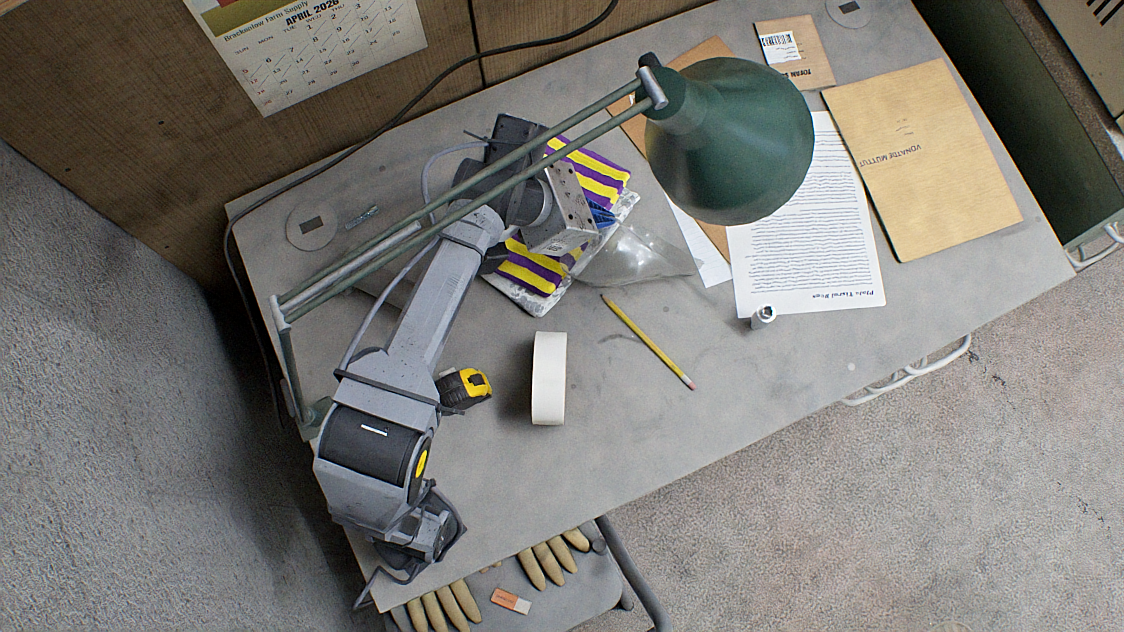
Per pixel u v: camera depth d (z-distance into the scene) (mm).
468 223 778
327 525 1559
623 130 1189
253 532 1157
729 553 1787
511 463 1089
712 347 1121
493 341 1124
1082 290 1914
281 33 911
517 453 1091
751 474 1824
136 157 991
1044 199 1230
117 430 869
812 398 1105
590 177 1161
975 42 1224
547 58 1230
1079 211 1159
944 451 1831
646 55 657
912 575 1770
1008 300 1134
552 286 1107
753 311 1130
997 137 1191
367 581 1055
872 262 1146
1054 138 1146
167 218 1158
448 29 1054
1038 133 1177
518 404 1106
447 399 1041
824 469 1825
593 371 1115
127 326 1015
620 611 1761
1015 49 1142
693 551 1788
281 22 893
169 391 1071
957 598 1757
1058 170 1168
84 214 1007
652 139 754
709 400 1105
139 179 1037
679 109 629
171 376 1101
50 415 734
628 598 1671
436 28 1041
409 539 839
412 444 671
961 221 1153
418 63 1097
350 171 1180
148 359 1042
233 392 1349
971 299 1134
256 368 1552
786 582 1771
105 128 909
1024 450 1828
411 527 830
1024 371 1870
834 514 1803
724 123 689
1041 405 1851
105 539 741
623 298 1136
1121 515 1790
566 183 950
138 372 992
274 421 1517
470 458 1090
